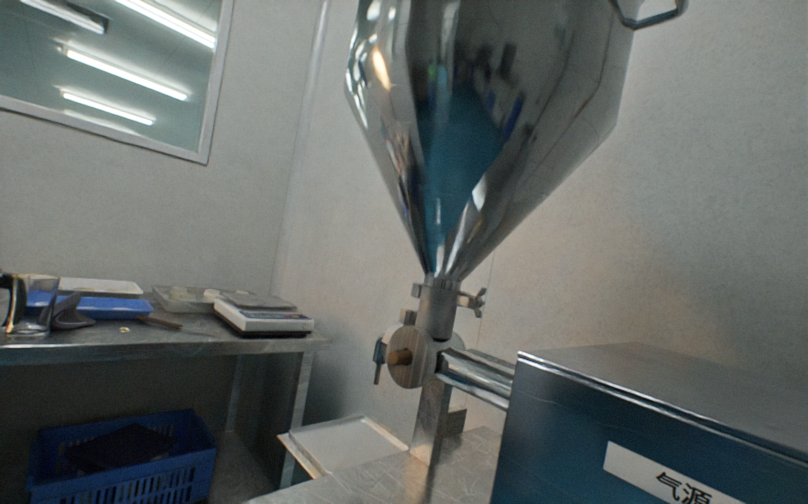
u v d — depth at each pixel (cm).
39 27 395.6
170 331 97.0
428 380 45.1
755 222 57.6
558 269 79.1
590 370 23.4
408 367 46.3
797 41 56.4
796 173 55.0
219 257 155.5
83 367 130.8
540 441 23.5
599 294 72.7
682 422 18.5
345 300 134.4
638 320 67.4
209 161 147.7
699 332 61.0
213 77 143.9
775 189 56.4
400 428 107.5
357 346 126.3
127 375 139.8
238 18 147.3
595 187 75.4
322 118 162.2
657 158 68.1
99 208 127.3
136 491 108.7
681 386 23.8
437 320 47.0
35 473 93.9
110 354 81.6
